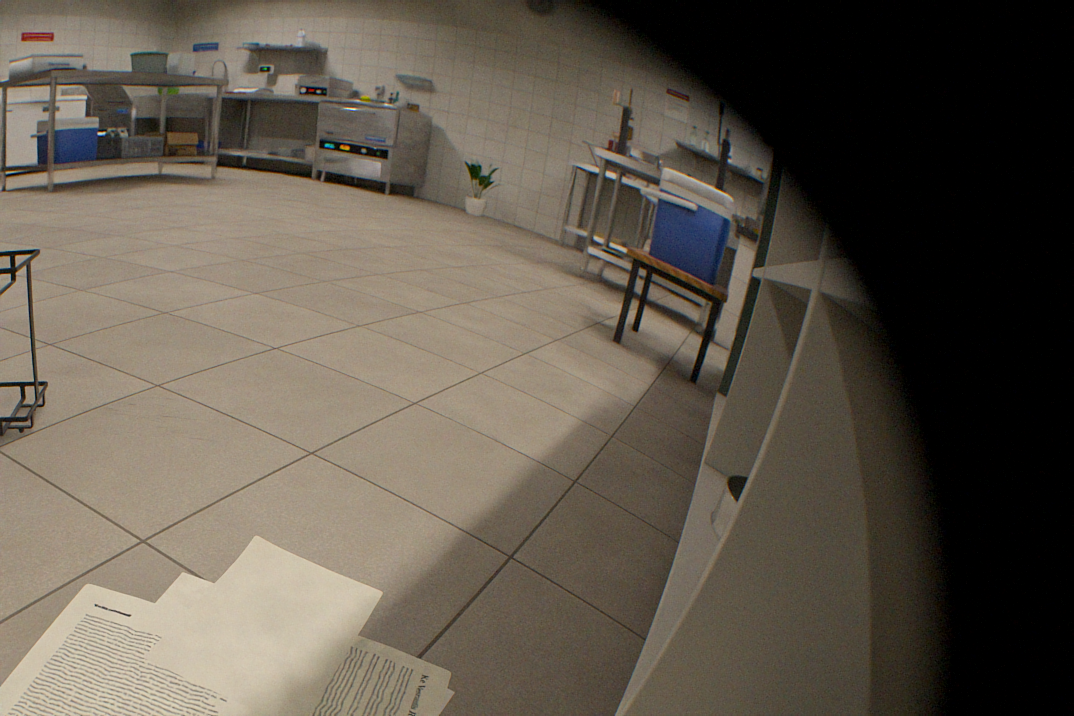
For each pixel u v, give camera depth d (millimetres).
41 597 636
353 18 4156
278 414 961
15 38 4281
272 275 1660
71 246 1914
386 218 3144
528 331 1563
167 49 5519
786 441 229
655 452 1062
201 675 572
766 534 260
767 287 558
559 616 668
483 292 1867
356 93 4752
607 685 596
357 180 5392
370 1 3911
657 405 1295
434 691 577
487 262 2426
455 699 573
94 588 649
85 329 1223
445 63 3986
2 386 929
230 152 5466
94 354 1115
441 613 656
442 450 925
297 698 559
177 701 551
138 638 601
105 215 2496
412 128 4328
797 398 213
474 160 4492
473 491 845
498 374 1227
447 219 3730
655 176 2090
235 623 623
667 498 922
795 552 249
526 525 797
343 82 4550
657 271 1467
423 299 1640
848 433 196
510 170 4329
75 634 601
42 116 4664
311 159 5104
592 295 2367
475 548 746
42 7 4164
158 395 987
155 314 1310
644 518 857
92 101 4901
